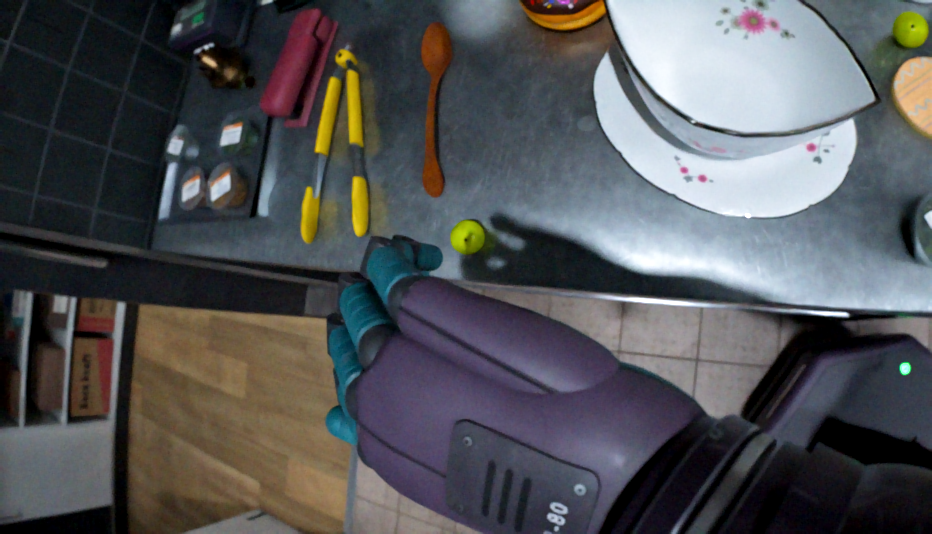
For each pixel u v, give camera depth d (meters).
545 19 0.402
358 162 0.488
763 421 0.831
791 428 0.768
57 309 1.840
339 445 1.526
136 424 2.138
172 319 2.085
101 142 0.611
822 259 0.298
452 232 0.411
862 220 0.287
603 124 0.374
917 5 0.274
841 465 0.070
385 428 0.127
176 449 1.944
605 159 0.387
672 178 0.345
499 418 0.108
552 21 0.400
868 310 0.276
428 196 0.460
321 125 0.514
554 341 0.111
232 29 0.626
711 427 0.088
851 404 0.720
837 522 0.058
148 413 2.093
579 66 0.411
